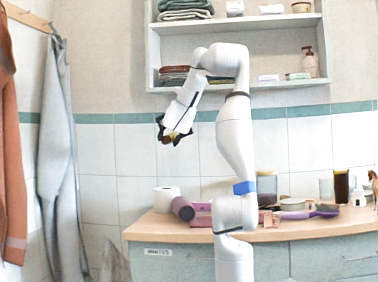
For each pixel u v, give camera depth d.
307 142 1.794
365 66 1.831
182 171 1.828
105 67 1.956
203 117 1.860
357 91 1.816
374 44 1.843
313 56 1.789
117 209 1.826
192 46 1.929
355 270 1.216
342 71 1.839
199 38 1.932
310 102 1.831
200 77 1.447
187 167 1.829
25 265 1.445
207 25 1.770
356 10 1.878
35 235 1.587
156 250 1.300
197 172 1.821
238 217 0.879
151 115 1.885
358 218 1.291
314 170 1.769
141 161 1.855
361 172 1.743
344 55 1.850
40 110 1.830
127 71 1.941
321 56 1.777
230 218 0.880
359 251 1.228
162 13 1.778
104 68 1.956
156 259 1.294
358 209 1.421
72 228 1.659
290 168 1.782
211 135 1.844
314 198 1.729
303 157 1.784
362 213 1.351
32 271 1.487
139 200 1.824
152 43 1.790
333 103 1.810
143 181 1.838
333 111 1.804
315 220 1.344
